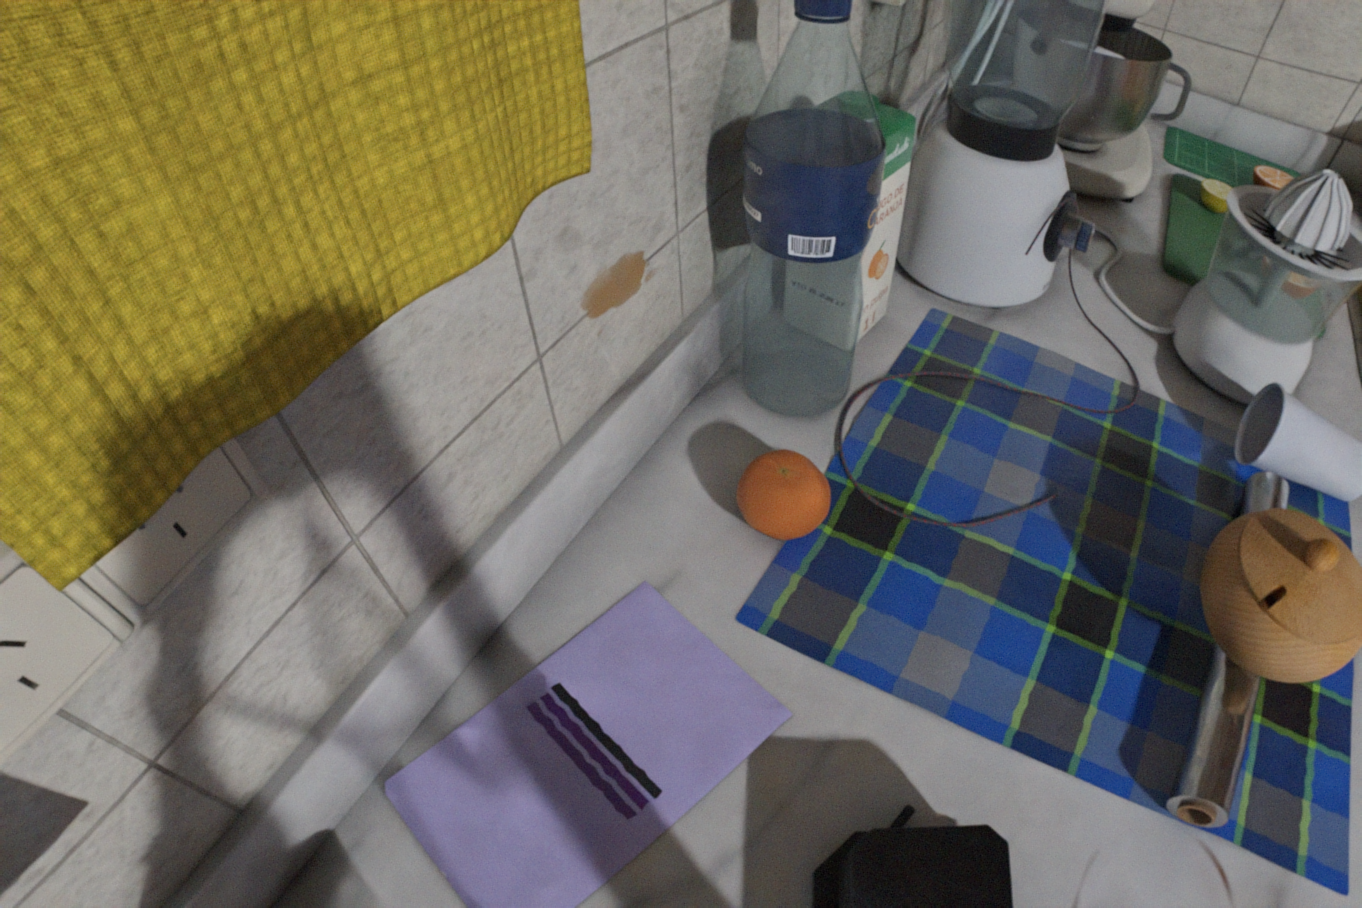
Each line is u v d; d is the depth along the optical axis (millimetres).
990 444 571
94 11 114
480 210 239
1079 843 371
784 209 451
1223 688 389
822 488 495
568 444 491
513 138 247
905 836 337
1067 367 627
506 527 449
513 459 445
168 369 165
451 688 453
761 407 605
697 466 567
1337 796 366
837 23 379
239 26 142
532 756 423
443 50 196
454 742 427
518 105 242
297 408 286
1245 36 861
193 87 139
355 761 387
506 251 365
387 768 416
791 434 585
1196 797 347
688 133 465
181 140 141
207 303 166
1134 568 489
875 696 443
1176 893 343
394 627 400
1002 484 543
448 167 220
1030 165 582
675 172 472
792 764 418
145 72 127
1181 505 523
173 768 278
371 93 187
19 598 169
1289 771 380
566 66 253
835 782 409
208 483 222
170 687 267
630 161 424
